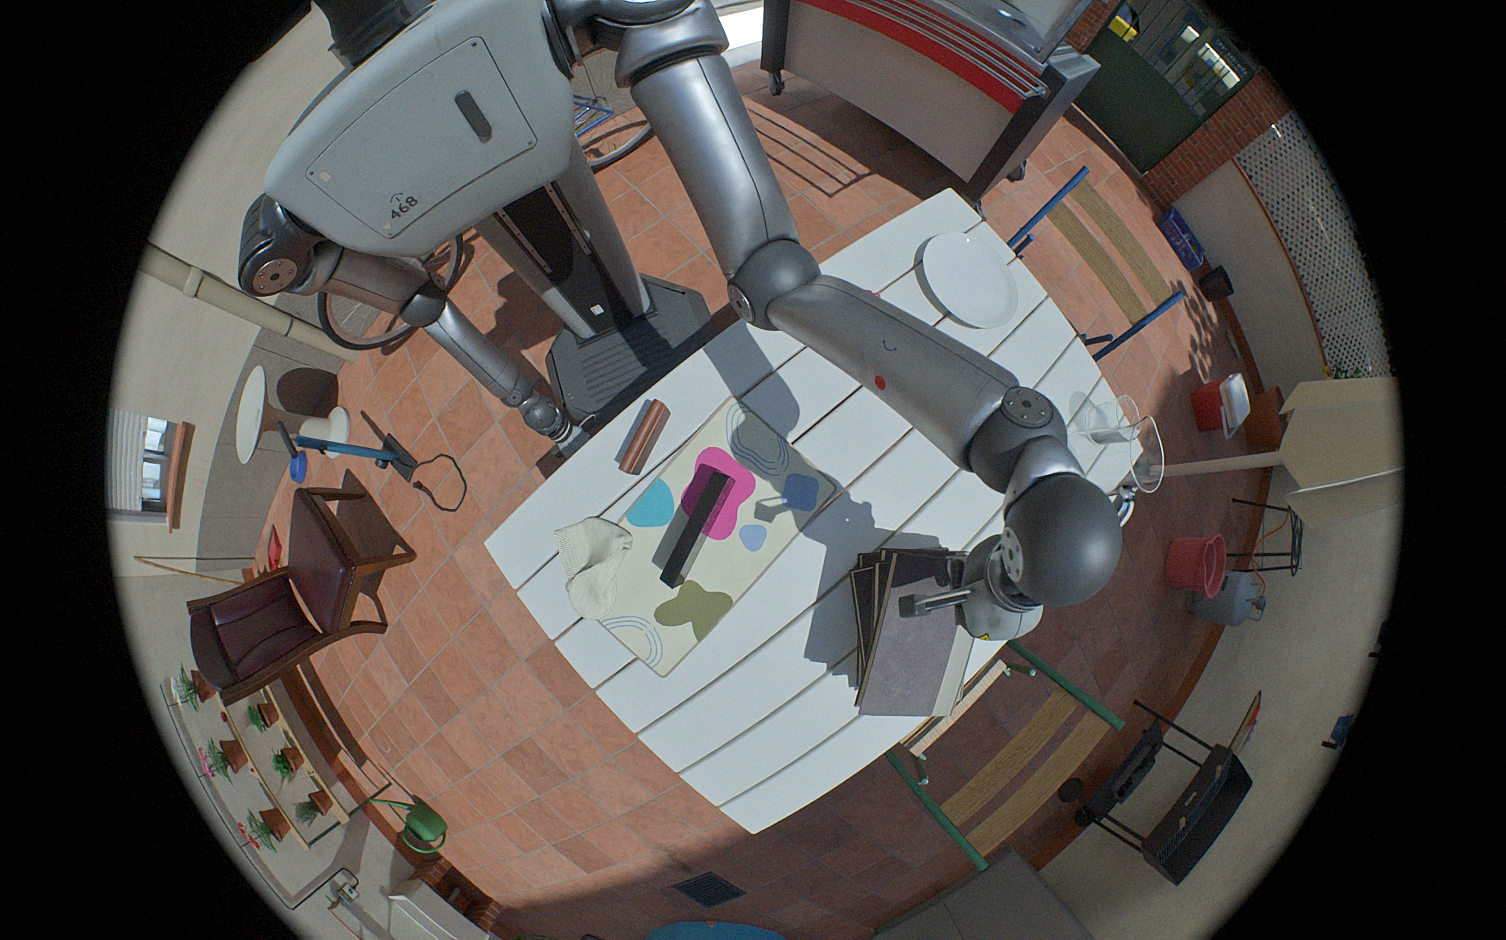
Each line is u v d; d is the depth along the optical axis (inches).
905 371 10.30
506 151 10.02
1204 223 47.38
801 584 22.20
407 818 38.06
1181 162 40.47
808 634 22.00
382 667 47.03
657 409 20.03
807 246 53.67
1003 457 8.47
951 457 10.15
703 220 13.02
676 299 42.16
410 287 16.74
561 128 10.41
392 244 10.59
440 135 7.43
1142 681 49.96
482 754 46.72
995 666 32.49
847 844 47.19
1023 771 48.47
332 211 6.64
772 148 55.14
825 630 22.03
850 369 12.17
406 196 8.84
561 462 50.65
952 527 22.62
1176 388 54.63
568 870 45.05
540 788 46.67
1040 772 21.36
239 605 19.54
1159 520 52.38
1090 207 24.86
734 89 9.79
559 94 8.71
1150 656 50.35
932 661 17.20
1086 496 6.38
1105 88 45.75
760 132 55.43
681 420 22.69
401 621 48.03
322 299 27.69
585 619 21.75
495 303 52.11
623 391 41.24
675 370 22.89
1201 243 53.02
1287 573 31.51
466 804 45.40
